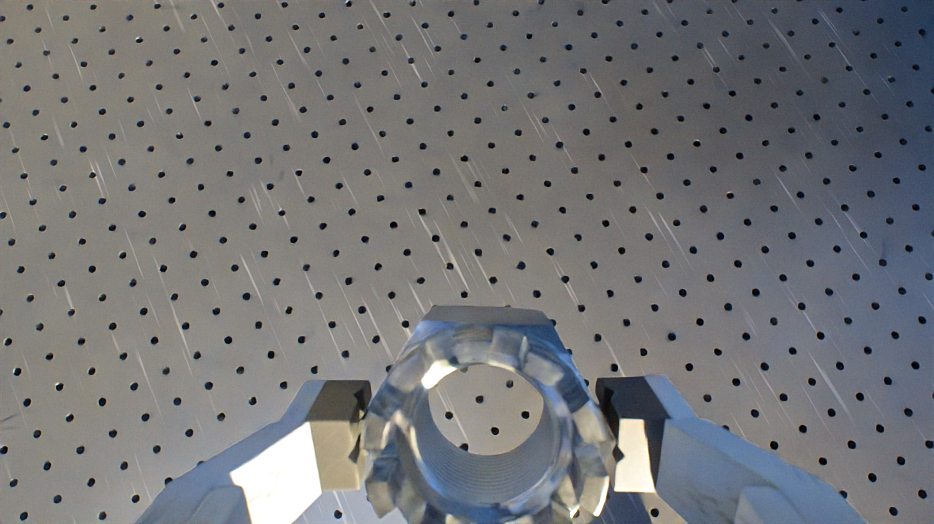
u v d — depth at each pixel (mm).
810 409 321
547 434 96
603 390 95
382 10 382
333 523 310
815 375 325
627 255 342
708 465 76
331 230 347
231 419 322
